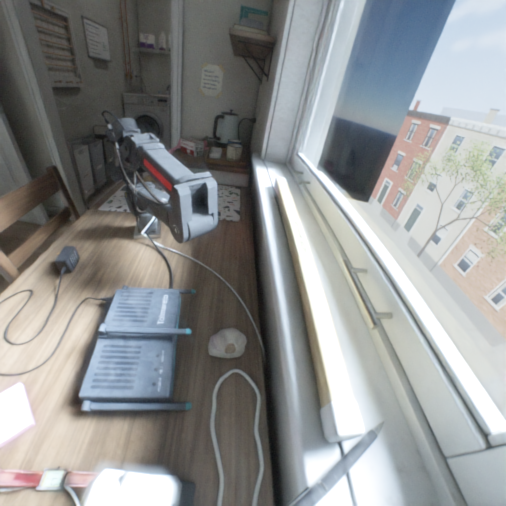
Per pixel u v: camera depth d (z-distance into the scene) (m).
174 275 0.529
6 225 0.498
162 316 0.398
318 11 0.474
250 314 0.483
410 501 0.128
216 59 1.192
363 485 0.135
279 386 0.351
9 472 0.189
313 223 0.444
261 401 0.343
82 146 1.813
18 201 0.534
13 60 1.041
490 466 0.111
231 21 1.065
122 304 0.398
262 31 0.748
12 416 0.238
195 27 1.071
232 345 0.371
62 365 0.315
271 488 0.250
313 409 0.177
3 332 0.326
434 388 0.164
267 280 0.536
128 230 0.630
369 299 0.281
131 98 2.669
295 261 0.315
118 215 0.682
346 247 0.351
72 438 0.246
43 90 1.189
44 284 0.425
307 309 0.246
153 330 0.354
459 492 0.125
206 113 1.405
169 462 0.254
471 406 0.137
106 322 0.361
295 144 0.687
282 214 0.432
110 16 2.022
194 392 0.335
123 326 0.364
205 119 1.431
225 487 0.243
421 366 0.182
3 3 0.864
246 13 0.980
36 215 1.586
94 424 0.266
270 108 0.643
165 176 0.401
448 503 0.123
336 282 0.317
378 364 0.221
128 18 2.361
